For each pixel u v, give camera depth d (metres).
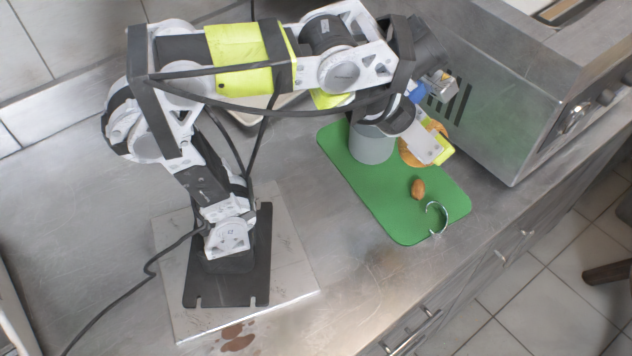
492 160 0.809
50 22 0.791
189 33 0.444
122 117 0.433
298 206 0.809
